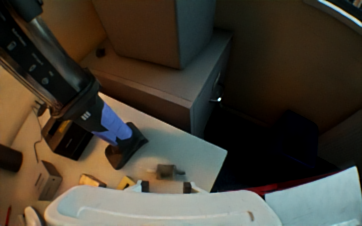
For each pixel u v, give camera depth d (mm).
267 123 942
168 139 275
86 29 492
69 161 275
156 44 336
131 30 327
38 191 200
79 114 126
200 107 446
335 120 517
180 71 402
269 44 485
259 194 263
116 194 113
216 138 1025
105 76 443
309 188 219
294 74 520
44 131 232
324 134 591
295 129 745
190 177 236
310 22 295
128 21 300
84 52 547
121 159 237
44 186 207
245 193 126
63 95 102
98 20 519
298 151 718
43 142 312
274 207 220
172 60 364
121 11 275
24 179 260
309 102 574
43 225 191
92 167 263
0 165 208
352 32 194
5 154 227
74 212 74
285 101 685
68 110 108
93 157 274
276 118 845
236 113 1047
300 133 741
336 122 519
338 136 471
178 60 352
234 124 1059
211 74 405
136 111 315
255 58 590
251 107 909
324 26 266
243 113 1005
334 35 259
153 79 399
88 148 285
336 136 485
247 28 483
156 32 298
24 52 55
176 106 361
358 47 208
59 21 359
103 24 346
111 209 90
